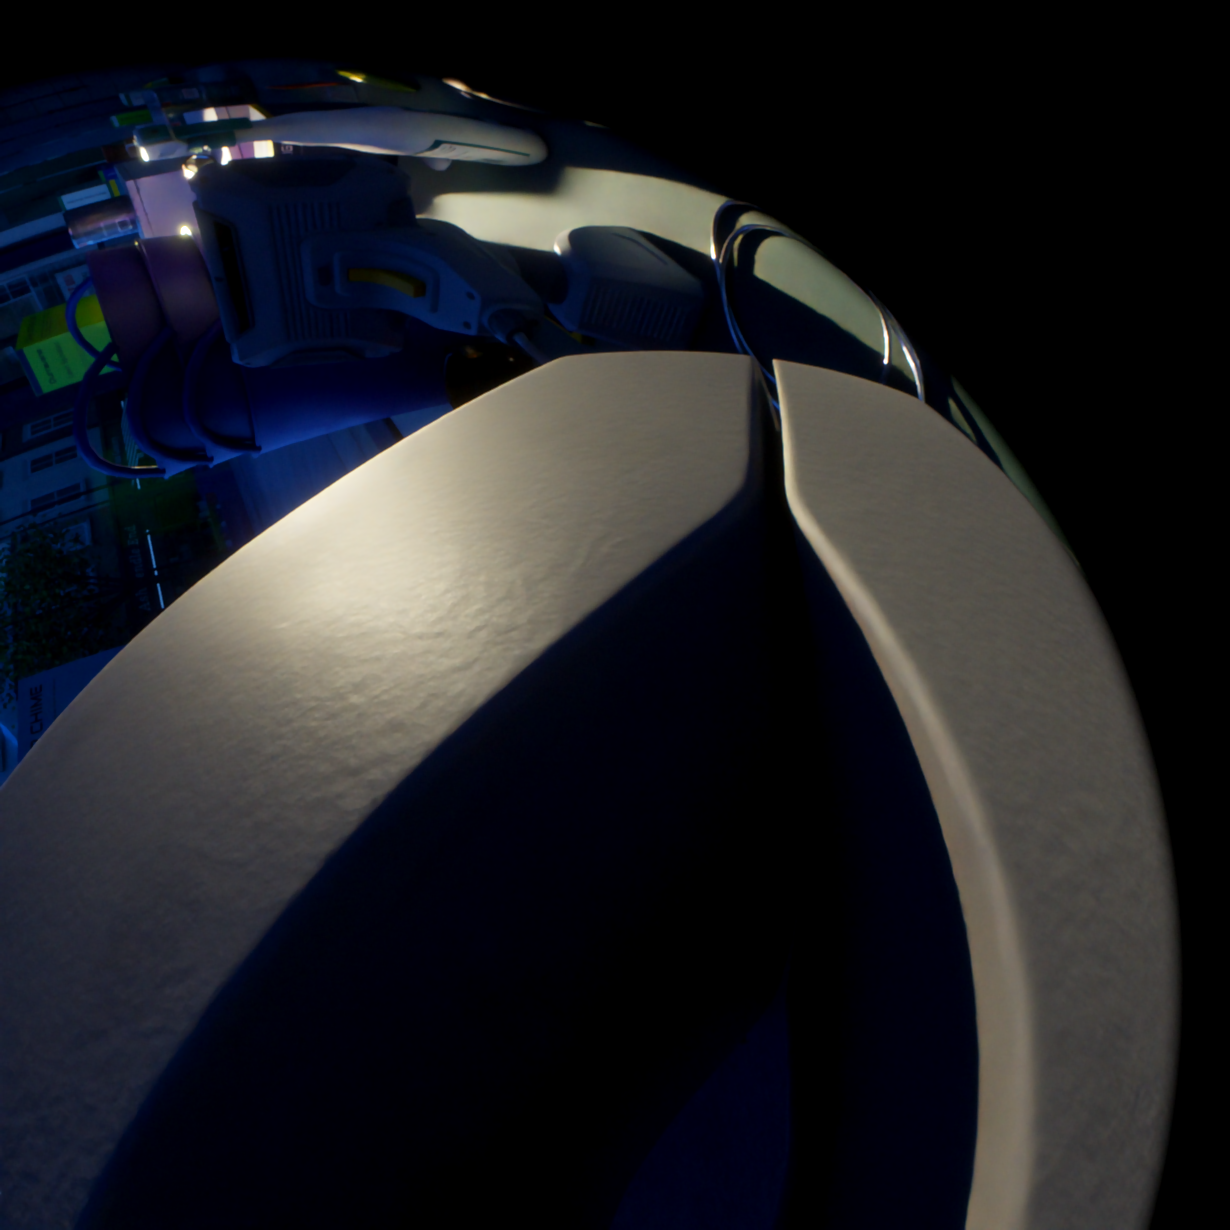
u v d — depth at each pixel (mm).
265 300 227
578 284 175
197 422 459
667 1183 493
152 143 143
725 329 156
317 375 437
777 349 133
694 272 136
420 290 197
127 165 505
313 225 169
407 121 113
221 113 230
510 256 173
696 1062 60
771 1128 482
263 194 147
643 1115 59
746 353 157
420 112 99
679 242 120
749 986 52
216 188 142
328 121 128
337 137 147
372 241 176
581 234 152
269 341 261
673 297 156
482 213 251
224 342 396
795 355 124
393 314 242
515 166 158
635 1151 67
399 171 125
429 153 157
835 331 81
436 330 396
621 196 115
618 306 180
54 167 801
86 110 498
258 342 262
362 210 156
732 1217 477
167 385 429
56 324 662
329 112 118
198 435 475
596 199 137
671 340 193
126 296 355
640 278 153
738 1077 495
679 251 128
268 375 429
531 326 186
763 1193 474
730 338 158
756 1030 497
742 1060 496
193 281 349
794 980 51
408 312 223
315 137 150
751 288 108
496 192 209
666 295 157
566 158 108
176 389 435
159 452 494
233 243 183
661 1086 56
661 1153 499
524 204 200
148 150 154
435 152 153
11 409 979
